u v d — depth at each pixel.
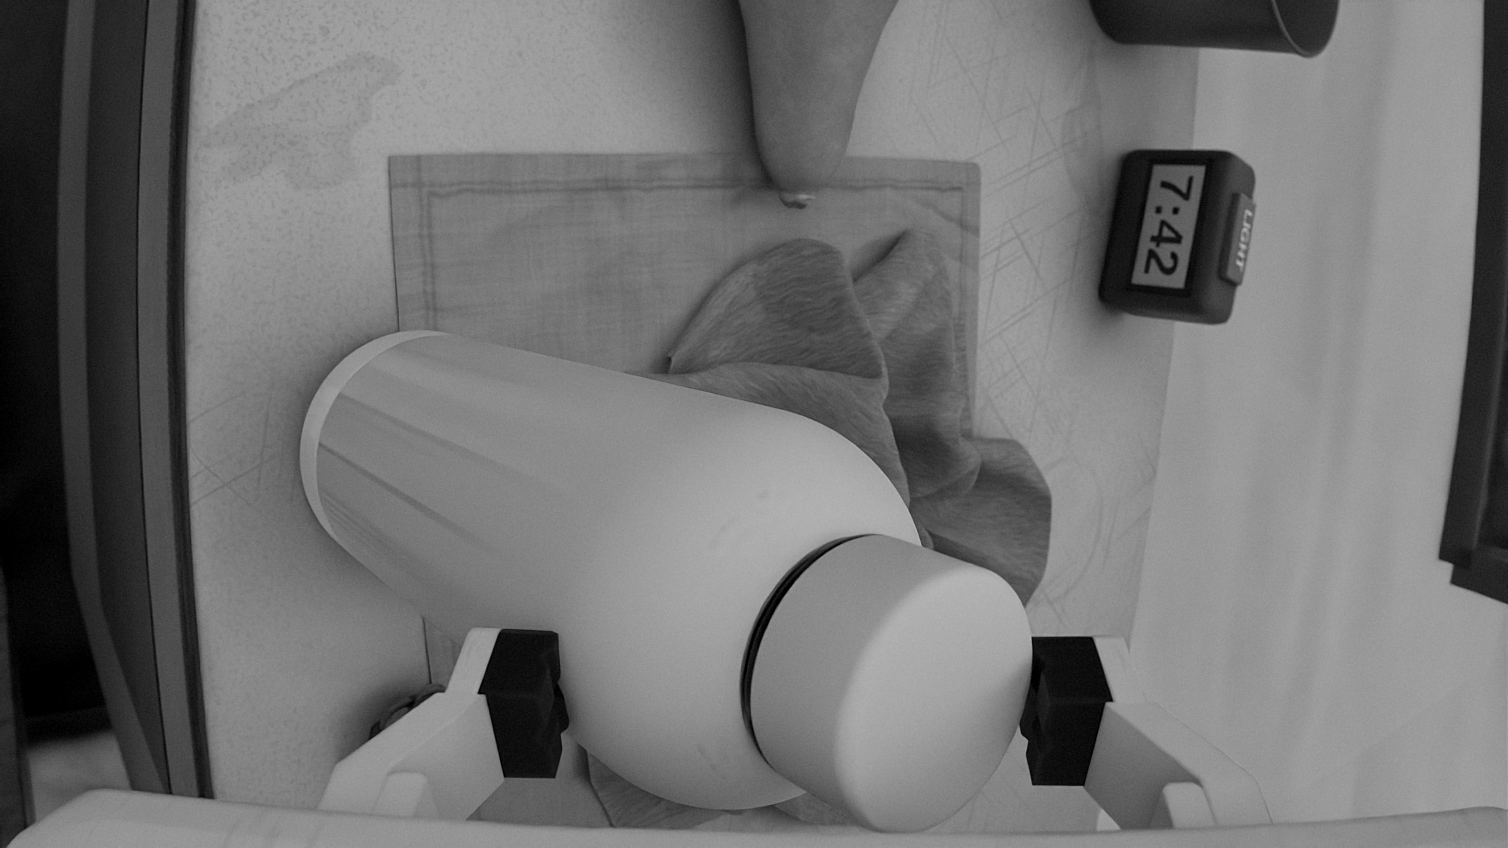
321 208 0.281
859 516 0.165
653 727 0.158
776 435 0.168
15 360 0.929
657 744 0.159
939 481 0.412
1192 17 0.424
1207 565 0.695
